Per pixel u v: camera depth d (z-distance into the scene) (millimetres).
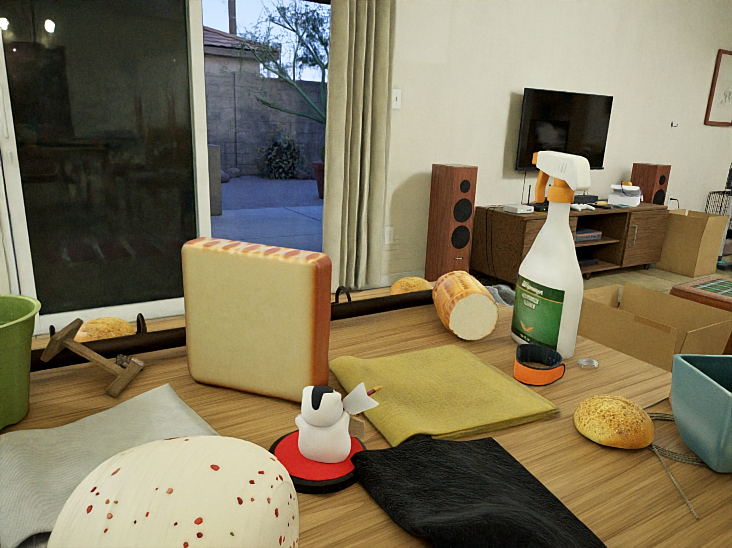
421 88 3430
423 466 474
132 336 666
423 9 3296
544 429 564
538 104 3838
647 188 4487
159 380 633
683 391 523
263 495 280
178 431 508
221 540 256
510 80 3796
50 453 471
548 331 725
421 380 642
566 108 3996
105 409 567
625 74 4414
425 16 3315
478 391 621
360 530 414
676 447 542
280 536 289
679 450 537
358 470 464
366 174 3220
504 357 738
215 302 587
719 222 4205
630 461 515
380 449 489
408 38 3292
